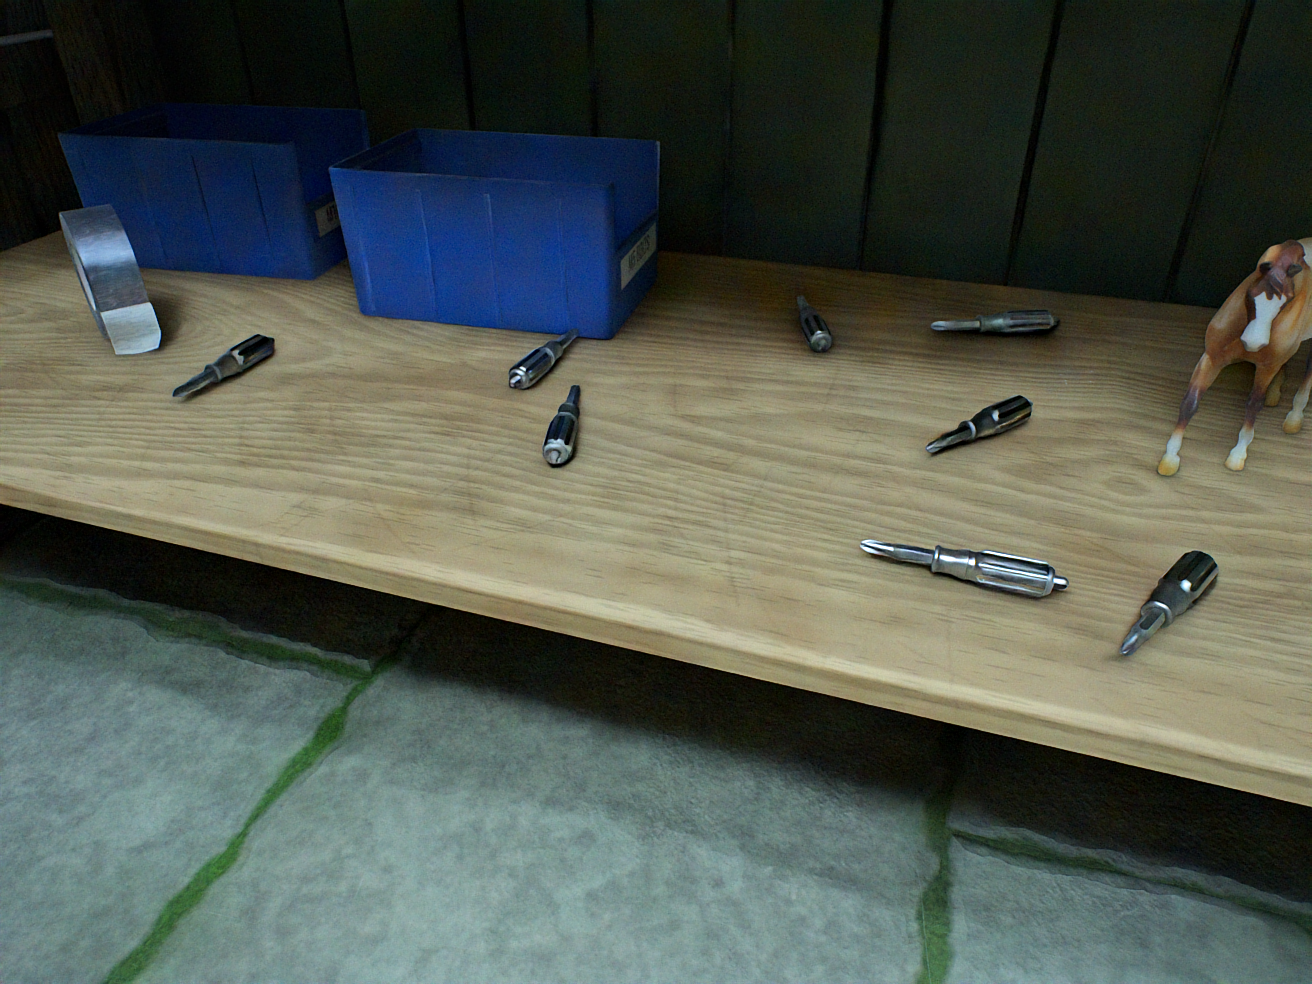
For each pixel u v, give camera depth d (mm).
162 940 538
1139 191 829
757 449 631
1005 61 813
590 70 936
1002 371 726
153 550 853
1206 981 511
